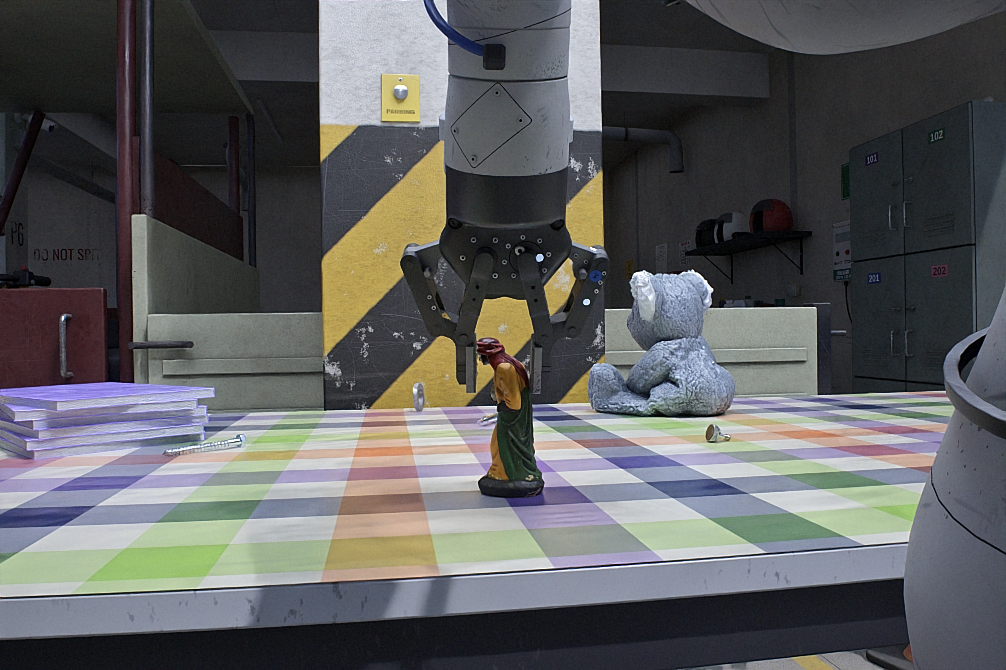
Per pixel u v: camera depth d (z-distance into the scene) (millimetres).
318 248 8101
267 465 641
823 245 4331
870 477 547
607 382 991
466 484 552
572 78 1197
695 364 947
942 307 2793
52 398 701
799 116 4551
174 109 2581
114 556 377
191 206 1959
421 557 374
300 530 427
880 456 634
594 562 361
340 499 507
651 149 7155
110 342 2590
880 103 3781
